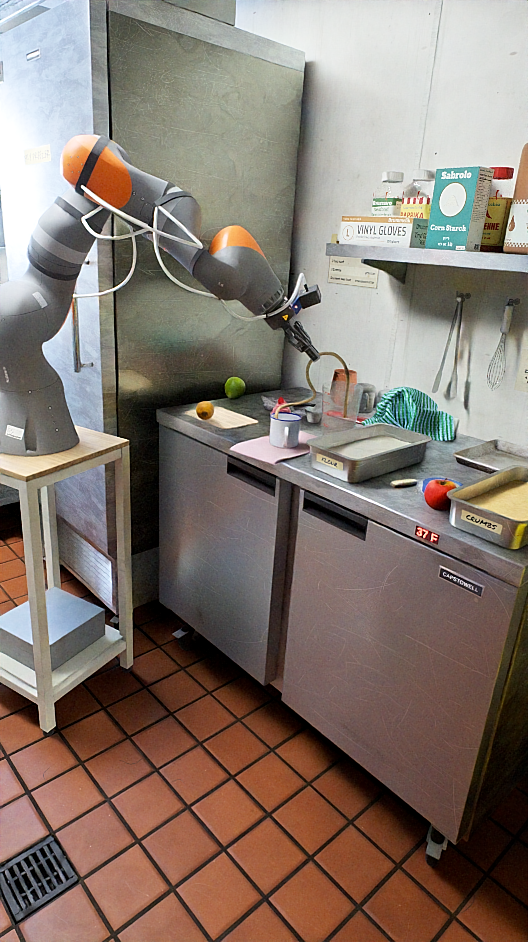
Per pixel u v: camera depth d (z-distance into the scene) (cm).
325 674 154.1
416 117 176.2
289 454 154.8
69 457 161.6
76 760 170.7
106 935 128.8
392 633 134.2
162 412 186.3
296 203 216.6
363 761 149.8
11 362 153.4
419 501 131.7
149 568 218.3
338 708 152.9
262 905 136.5
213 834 152.2
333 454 138.8
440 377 184.2
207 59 174.0
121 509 183.5
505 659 116.7
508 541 111.9
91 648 193.8
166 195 135.3
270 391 219.4
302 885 141.3
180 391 203.5
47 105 174.4
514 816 162.1
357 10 183.6
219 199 190.9
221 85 179.4
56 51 164.8
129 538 188.9
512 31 152.6
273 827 154.8
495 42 156.1
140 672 206.4
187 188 182.2
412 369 194.1
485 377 176.1
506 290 166.5
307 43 199.6
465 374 180.6
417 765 136.4
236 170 191.9
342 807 161.5
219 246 137.6
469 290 174.5
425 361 189.9
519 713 133.8
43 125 178.5
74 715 186.4
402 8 172.9
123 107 162.1
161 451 192.5
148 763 171.2
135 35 158.5
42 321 153.2
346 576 141.5
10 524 302.3
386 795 165.9
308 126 206.0
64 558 243.0
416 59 172.8
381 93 183.1
